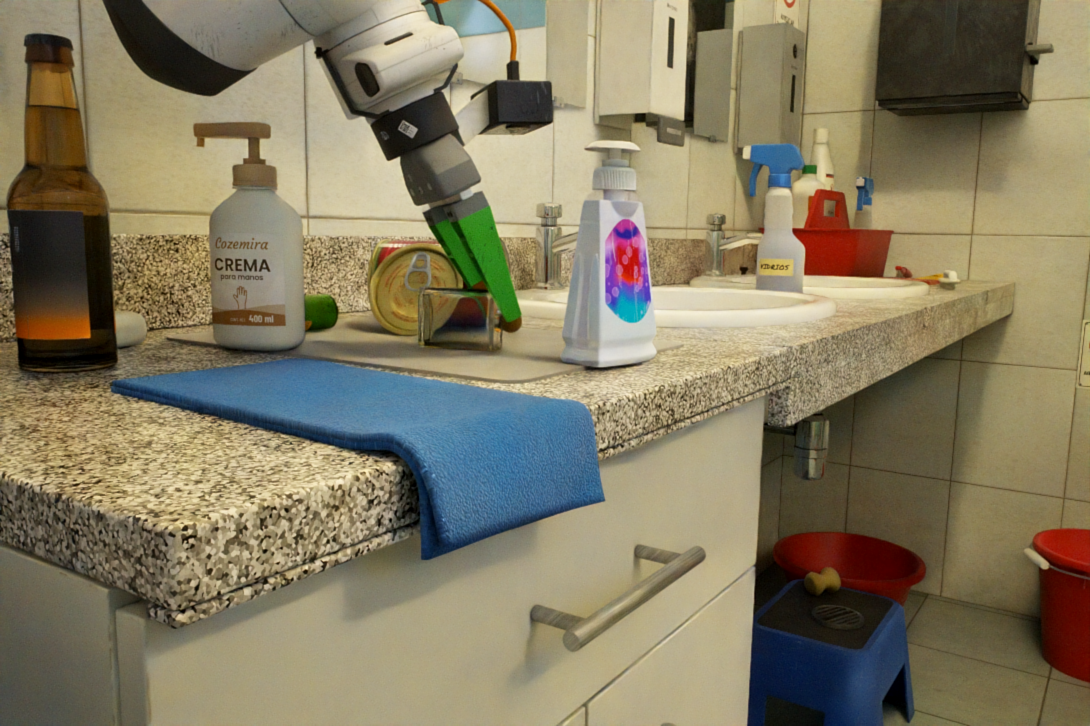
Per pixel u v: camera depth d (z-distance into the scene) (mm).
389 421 438
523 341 792
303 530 343
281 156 981
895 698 1810
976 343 2211
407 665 436
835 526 2460
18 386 546
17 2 743
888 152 2273
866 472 2396
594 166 1528
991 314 1862
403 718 438
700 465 714
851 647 1543
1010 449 2196
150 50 548
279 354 699
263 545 327
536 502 438
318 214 1033
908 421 2321
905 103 2037
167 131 866
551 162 1419
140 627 315
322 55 634
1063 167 2067
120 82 822
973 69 1948
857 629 1615
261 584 329
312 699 386
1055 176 2078
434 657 453
